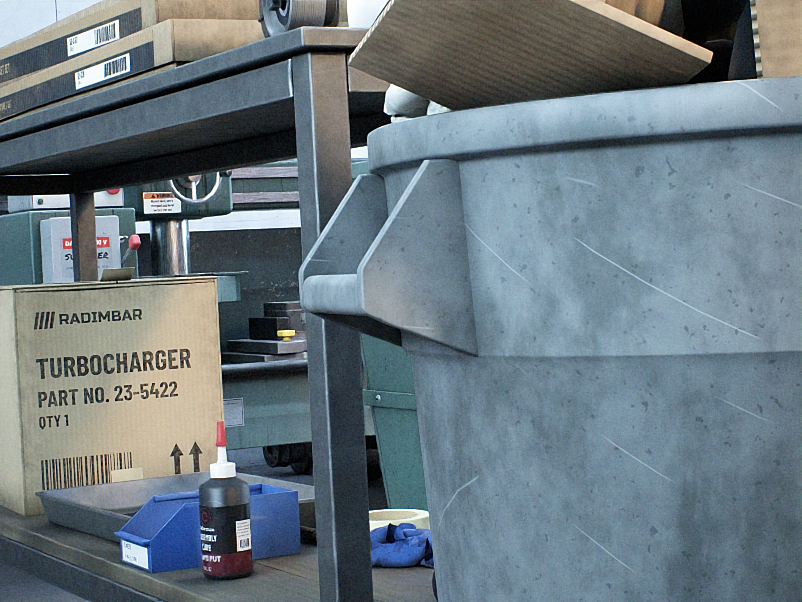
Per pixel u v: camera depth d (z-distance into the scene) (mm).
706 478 982
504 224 1034
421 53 1020
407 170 1120
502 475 1069
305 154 1588
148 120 1928
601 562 1020
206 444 2696
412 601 1793
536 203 1015
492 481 1078
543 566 1049
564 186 1002
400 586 1878
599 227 991
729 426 974
